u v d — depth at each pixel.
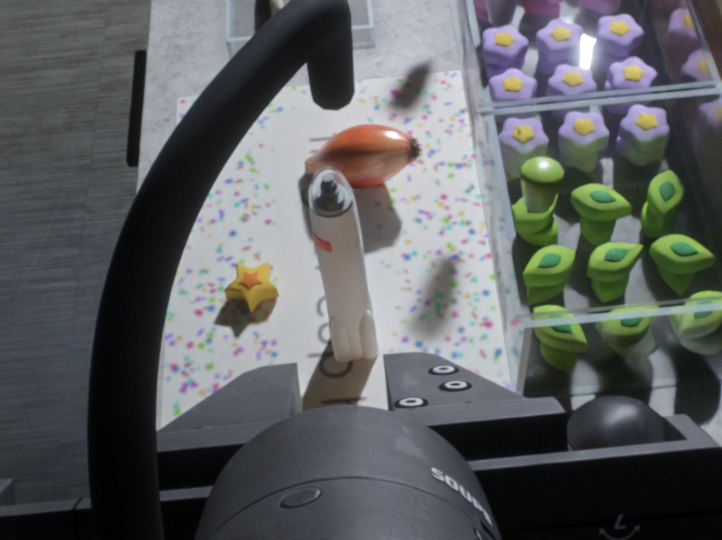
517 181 0.633
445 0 0.728
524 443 0.199
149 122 0.681
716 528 0.192
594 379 0.555
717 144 0.590
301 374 0.568
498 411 0.203
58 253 1.712
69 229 1.739
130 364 0.096
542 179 0.487
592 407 0.511
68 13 2.042
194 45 0.719
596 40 0.662
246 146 0.663
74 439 1.519
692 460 0.189
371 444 0.164
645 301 0.612
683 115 0.649
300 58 0.113
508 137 0.613
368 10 0.727
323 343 0.578
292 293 0.598
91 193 1.780
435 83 0.683
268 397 0.249
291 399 0.247
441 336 0.575
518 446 0.199
